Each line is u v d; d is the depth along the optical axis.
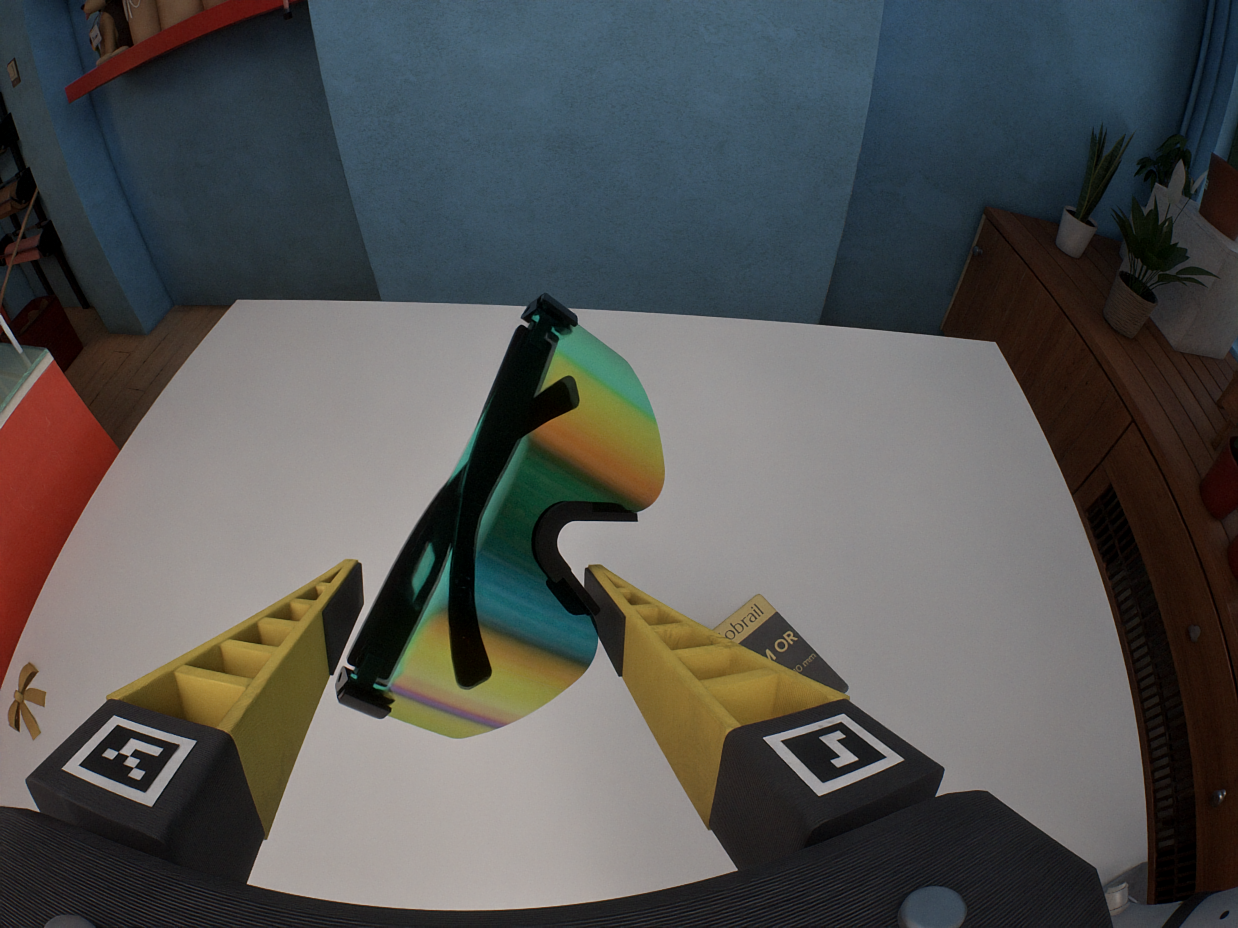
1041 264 1.130
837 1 0.829
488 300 1.473
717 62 0.968
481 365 0.659
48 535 0.440
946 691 0.337
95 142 1.468
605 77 1.021
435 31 0.971
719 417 0.586
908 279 1.655
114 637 0.354
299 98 1.441
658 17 0.918
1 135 1.248
